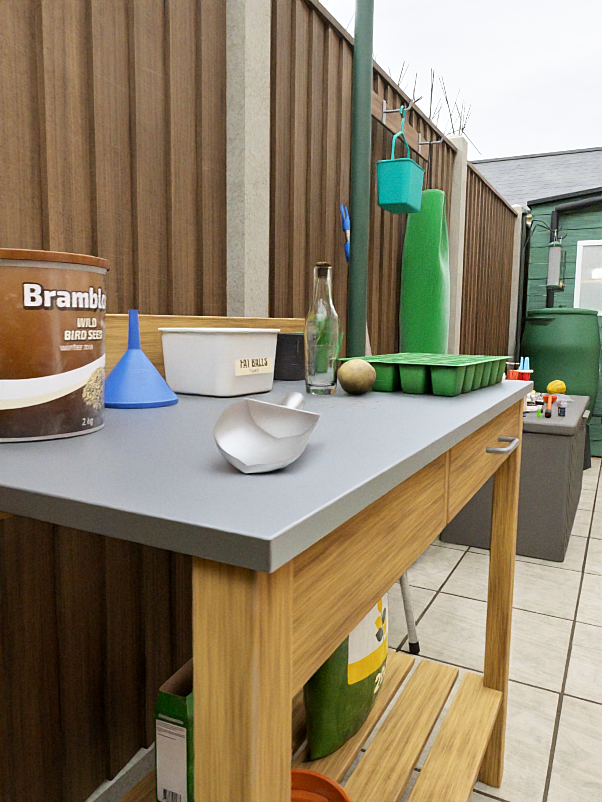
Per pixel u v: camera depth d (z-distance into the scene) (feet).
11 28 2.745
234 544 1.074
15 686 2.968
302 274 5.366
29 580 3.019
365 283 5.147
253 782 1.149
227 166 4.296
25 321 1.766
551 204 14.773
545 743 4.707
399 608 6.907
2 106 2.720
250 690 1.129
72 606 3.257
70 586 3.234
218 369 2.889
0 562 2.892
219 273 4.282
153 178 3.612
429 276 7.305
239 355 2.938
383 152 6.887
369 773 3.384
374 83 6.546
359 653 3.512
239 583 1.118
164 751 3.101
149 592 3.797
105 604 3.470
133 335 2.660
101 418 2.037
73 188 3.103
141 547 3.718
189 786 3.068
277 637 1.185
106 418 2.277
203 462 1.587
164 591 3.963
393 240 7.299
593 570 8.054
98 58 3.166
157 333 3.227
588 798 4.162
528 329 13.841
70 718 3.287
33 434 1.818
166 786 3.119
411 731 3.737
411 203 6.189
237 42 4.165
